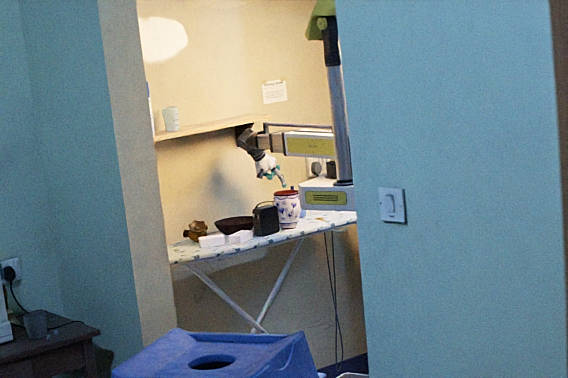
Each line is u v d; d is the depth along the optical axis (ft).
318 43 16.731
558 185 7.910
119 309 13.932
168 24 15.341
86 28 12.898
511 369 8.762
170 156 15.721
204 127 15.346
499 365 8.863
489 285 8.743
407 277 9.518
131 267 13.423
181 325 16.295
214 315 16.568
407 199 9.276
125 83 12.925
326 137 14.029
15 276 14.606
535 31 7.706
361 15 9.144
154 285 13.596
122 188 13.143
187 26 15.503
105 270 13.981
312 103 16.857
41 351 13.344
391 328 9.853
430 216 9.101
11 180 14.536
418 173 9.089
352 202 13.363
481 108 8.336
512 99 8.058
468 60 8.313
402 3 8.720
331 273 17.600
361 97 9.415
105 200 13.540
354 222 15.848
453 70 8.468
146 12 15.132
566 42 5.143
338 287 17.723
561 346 8.266
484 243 8.675
